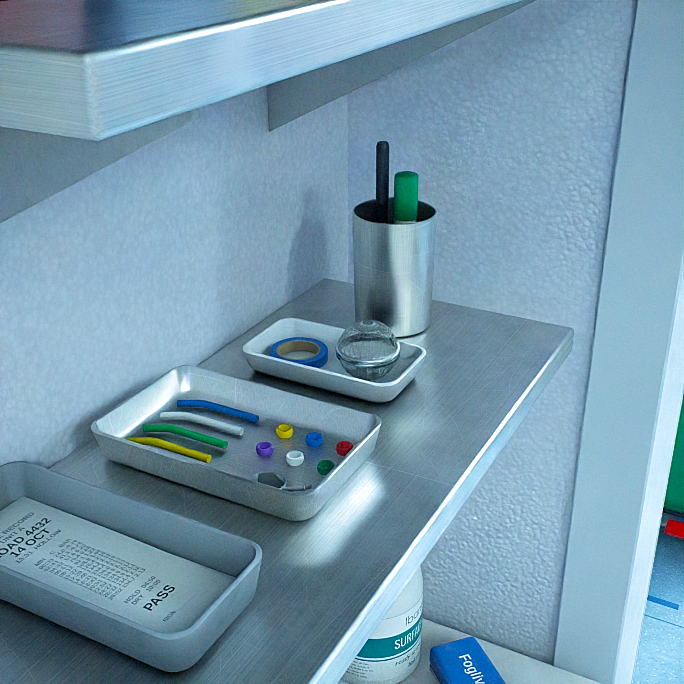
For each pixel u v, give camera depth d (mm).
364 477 569
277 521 531
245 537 518
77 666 434
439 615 1027
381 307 729
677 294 751
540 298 817
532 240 799
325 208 836
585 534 884
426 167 819
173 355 678
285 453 588
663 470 946
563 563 918
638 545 885
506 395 657
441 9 394
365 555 503
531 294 819
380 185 721
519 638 984
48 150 346
